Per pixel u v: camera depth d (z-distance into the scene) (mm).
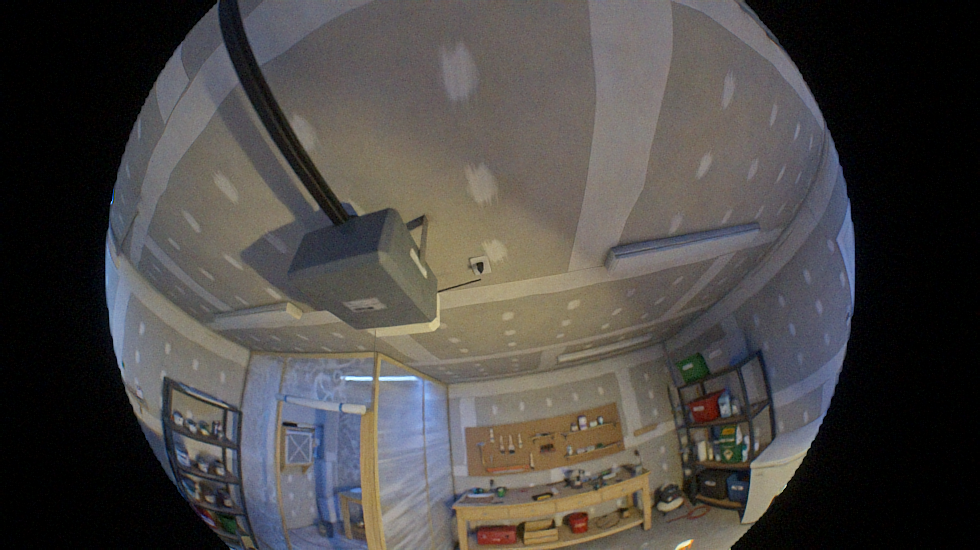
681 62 300
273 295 991
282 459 1707
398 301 550
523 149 543
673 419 2367
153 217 353
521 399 3120
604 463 2315
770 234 903
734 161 509
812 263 542
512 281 1050
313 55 280
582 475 2290
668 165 568
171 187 333
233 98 268
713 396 1578
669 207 721
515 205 695
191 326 1204
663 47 283
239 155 397
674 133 474
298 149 340
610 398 2845
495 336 1649
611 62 347
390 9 247
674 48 275
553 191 658
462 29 304
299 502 1598
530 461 2549
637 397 2740
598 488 1731
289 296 1010
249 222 591
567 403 2954
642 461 2161
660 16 217
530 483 2371
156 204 326
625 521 1423
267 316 1069
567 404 2945
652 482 1906
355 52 305
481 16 283
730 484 736
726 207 710
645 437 2360
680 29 225
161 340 739
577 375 3159
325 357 1829
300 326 1337
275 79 288
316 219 646
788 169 437
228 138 343
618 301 1384
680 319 2141
